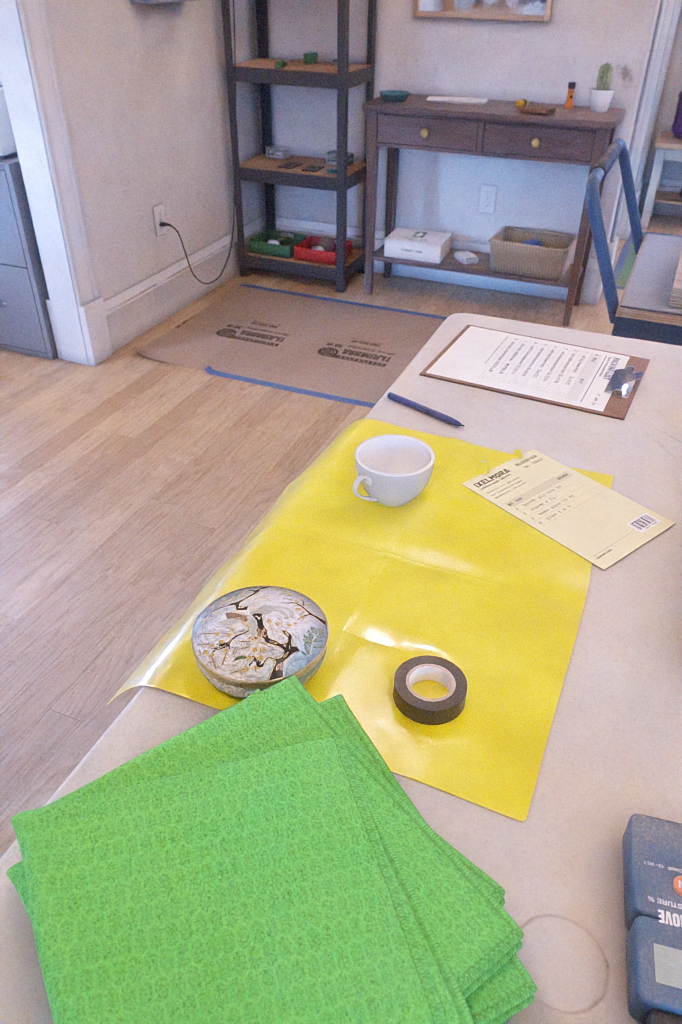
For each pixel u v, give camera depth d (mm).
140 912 469
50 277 2852
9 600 1928
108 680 1721
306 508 942
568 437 1095
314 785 541
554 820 612
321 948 456
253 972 444
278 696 610
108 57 2737
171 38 3023
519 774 644
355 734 608
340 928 466
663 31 3836
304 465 2447
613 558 873
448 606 808
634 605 814
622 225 4370
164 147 3137
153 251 3229
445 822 609
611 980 518
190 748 568
